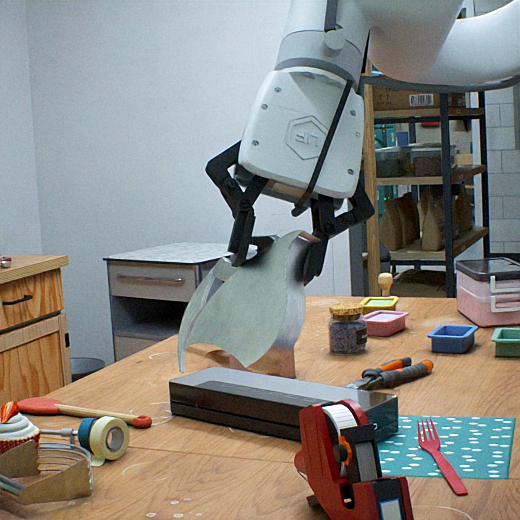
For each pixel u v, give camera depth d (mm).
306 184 794
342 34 829
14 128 4168
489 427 1290
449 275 5374
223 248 3564
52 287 3405
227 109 3909
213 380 1430
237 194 800
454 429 1293
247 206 794
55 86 4217
